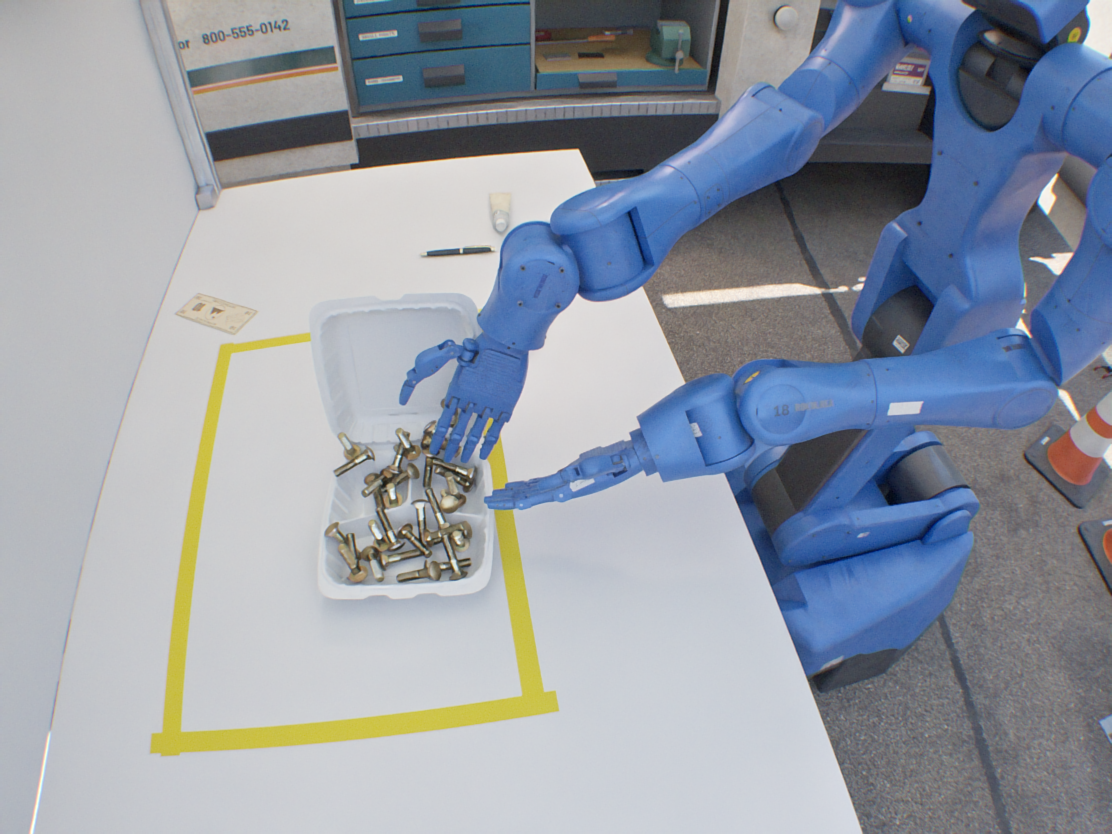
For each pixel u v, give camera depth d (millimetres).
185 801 561
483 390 717
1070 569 1615
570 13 2315
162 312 1056
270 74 1652
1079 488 1782
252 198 1307
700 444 693
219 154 1784
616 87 2033
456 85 1948
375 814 573
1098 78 471
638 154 2202
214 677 653
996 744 1305
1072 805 1189
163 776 575
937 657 1462
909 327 878
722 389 674
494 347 691
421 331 778
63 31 730
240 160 1834
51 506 681
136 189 983
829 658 1175
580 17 2335
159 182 1080
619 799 593
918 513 1195
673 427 685
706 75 2082
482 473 809
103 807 544
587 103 2030
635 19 2378
